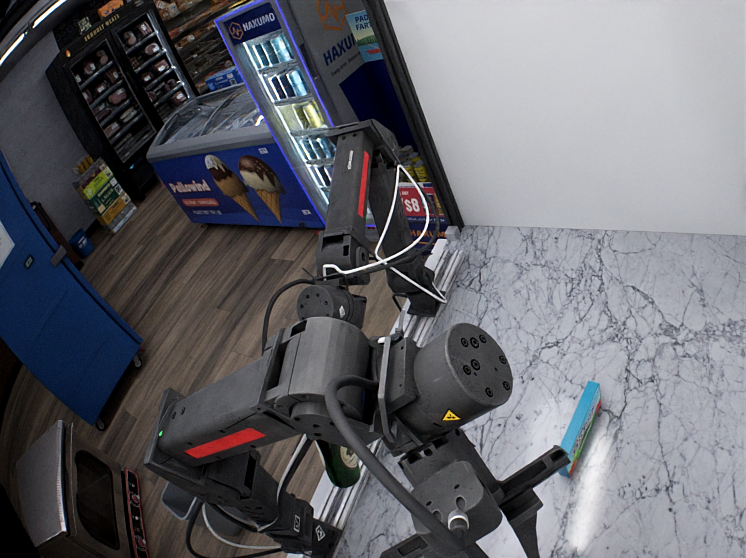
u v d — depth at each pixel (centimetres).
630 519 61.6
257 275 252.9
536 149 96.0
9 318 126.5
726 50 68.6
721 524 57.2
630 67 76.6
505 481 32.7
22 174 286.1
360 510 70.6
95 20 339.7
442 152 103.5
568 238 108.0
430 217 205.1
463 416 28.3
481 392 27.8
